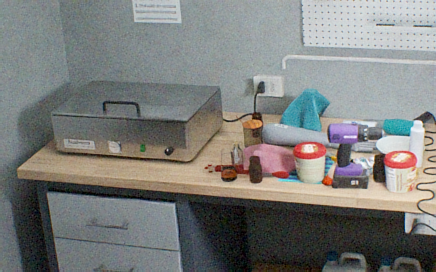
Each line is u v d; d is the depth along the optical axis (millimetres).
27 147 4100
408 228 3352
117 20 4210
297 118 3843
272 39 4008
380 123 3815
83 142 3832
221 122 3999
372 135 3349
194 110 3732
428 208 3288
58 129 3848
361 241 4224
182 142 3684
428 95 3877
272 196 3469
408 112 3932
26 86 4063
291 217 4293
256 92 3987
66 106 3879
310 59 3972
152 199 4113
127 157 3822
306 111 3810
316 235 4286
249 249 4428
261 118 4069
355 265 3945
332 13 3859
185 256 3752
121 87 4034
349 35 3870
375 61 3878
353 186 3419
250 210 4349
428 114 3863
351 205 3379
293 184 3491
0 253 3945
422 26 3691
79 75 4378
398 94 3918
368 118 3999
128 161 3786
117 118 3750
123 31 4221
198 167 3686
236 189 3507
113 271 3823
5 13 3875
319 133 3767
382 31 3716
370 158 3610
